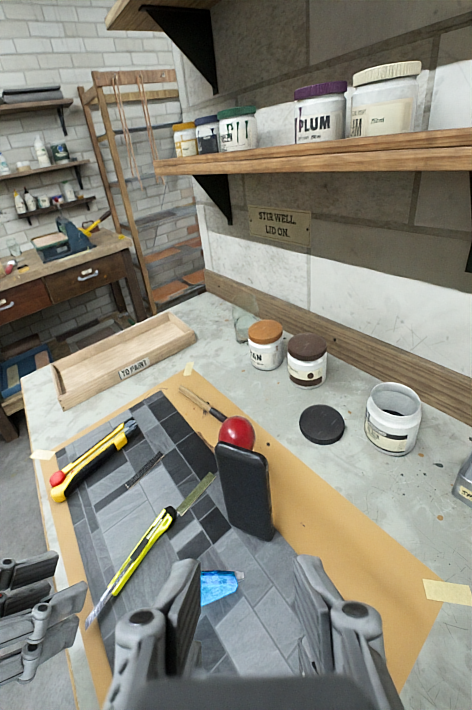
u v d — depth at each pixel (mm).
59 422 655
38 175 2141
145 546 409
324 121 446
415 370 557
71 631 287
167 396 677
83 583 299
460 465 457
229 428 443
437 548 374
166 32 637
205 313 979
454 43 374
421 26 394
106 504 480
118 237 2091
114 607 367
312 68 535
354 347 654
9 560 294
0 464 1791
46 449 596
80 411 675
